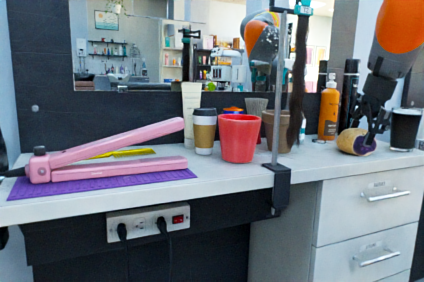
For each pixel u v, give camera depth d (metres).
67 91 0.762
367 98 0.823
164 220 0.692
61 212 0.496
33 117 0.742
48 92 0.745
